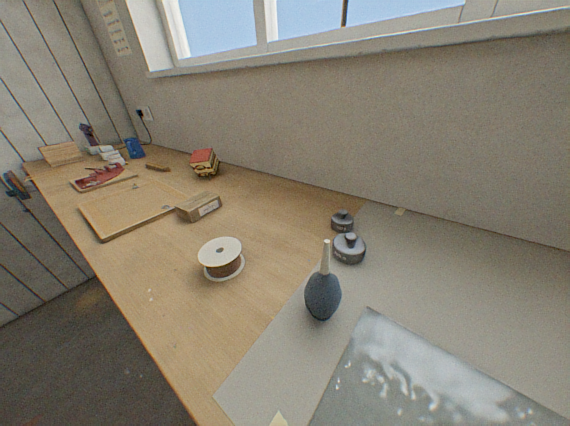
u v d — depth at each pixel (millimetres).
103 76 1283
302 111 637
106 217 575
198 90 884
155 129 1306
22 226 1196
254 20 735
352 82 518
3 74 1003
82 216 609
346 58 502
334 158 646
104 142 1379
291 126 687
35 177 915
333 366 263
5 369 1051
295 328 306
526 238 455
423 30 384
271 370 262
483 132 418
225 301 349
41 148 990
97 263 439
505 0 411
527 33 319
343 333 297
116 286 385
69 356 1093
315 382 250
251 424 221
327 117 599
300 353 277
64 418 884
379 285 365
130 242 496
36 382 999
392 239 470
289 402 235
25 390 973
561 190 391
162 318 327
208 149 822
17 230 1185
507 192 439
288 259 428
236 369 264
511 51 352
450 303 331
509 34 329
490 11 427
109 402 924
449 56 398
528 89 360
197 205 560
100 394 950
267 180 791
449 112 435
